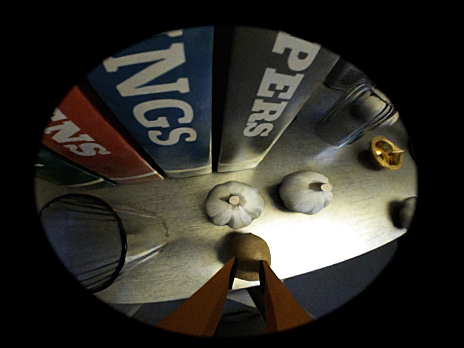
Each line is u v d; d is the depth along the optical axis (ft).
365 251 0.582
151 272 0.510
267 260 0.423
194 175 0.622
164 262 0.525
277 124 0.358
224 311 2.811
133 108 0.236
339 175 0.691
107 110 0.269
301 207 0.517
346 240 0.594
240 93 0.250
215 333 2.613
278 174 0.669
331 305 2.921
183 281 0.508
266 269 0.326
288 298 0.201
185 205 0.597
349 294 3.017
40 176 0.374
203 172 0.609
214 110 0.398
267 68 0.203
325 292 3.035
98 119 0.247
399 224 0.633
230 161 0.541
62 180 0.435
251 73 0.211
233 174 0.654
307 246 0.578
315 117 0.799
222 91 0.275
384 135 0.811
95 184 0.530
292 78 0.226
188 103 0.251
